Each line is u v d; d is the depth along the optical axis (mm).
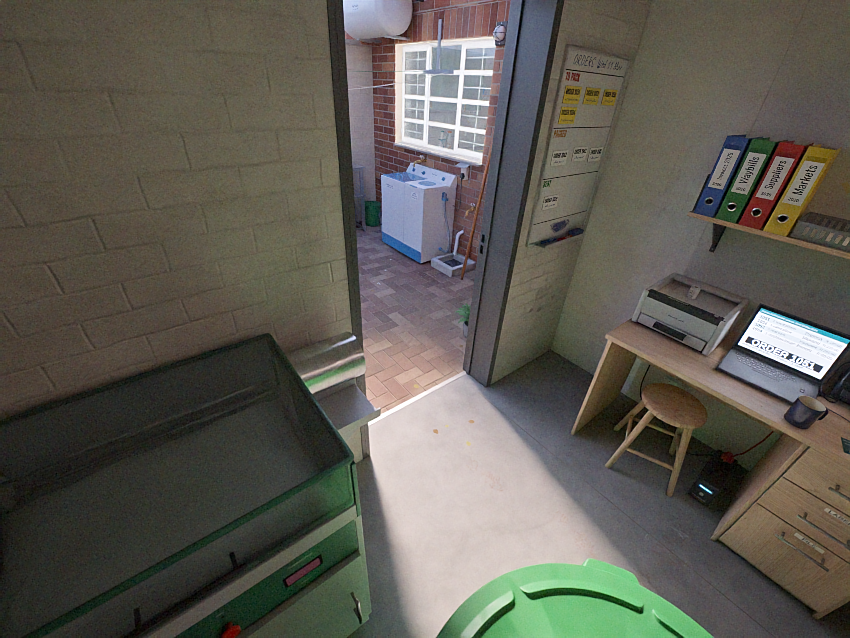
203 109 857
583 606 712
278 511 816
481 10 2976
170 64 784
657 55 1734
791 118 1444
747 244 1688
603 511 1754
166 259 954
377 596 1422
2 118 669
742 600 1446
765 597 1456
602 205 2181
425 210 3729
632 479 1908
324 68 977
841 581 1274
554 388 2476
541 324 2543
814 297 1555
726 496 1840
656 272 2054
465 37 3186
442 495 1794
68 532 729
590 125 1816
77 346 917
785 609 1420
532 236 1950
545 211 1918
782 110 1457
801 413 1247
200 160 901
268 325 1233
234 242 1042
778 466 1378
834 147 1374
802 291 1582
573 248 2323
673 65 1697
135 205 861
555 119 1633
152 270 946
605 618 696
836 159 1380
